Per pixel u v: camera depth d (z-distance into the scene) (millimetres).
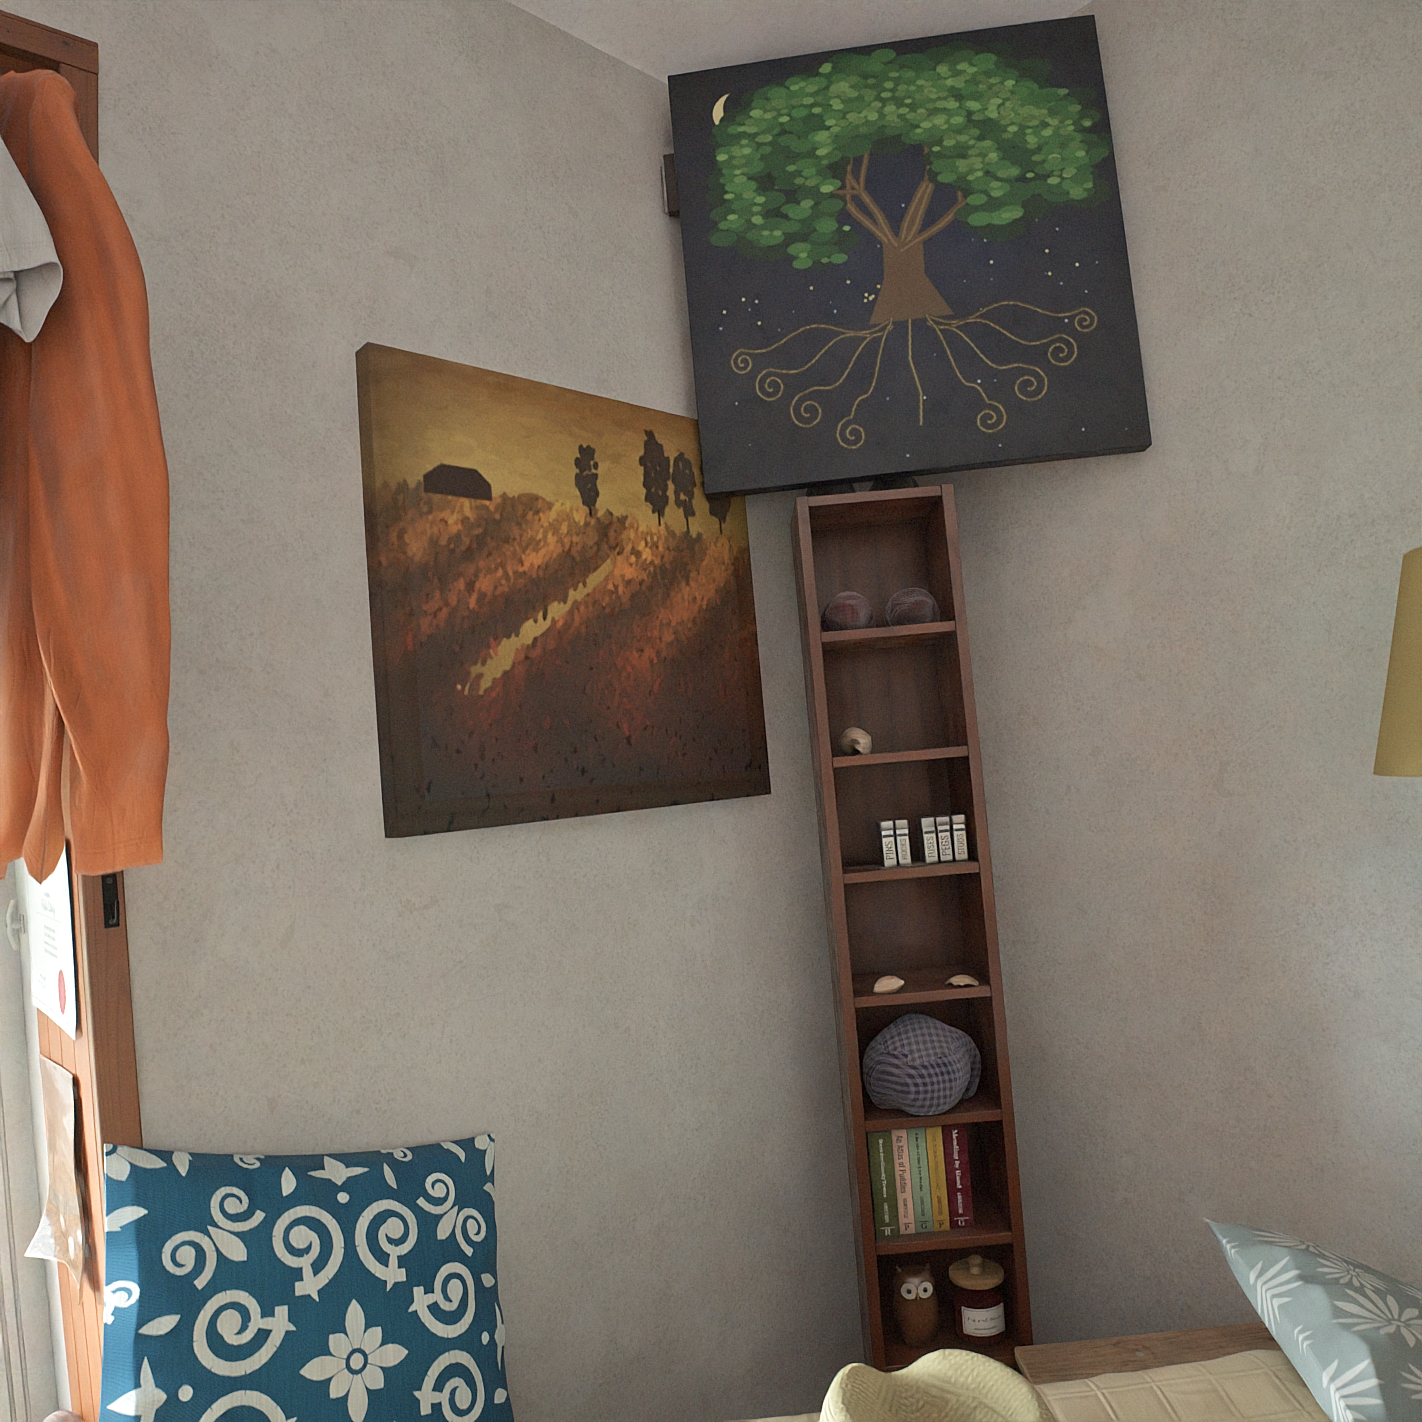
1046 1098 1637
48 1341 1203
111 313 800
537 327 1409
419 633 1198
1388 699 1058
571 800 1327
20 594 816
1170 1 1438
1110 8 1505
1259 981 1392
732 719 1551
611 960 1389
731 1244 1487
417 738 1182
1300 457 1338
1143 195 1481
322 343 1184
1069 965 1604
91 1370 1023
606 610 1400
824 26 1566
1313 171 1310
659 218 1600
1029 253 1483
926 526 1602
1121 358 1463
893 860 1474
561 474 1369
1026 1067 1663
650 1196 1393
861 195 1515
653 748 1435
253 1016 1055
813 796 1717
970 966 1555
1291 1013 1362
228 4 1137
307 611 1141
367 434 1188
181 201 1082
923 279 1500
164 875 1009
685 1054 1463
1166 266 1461
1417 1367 728
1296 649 1349
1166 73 1448
